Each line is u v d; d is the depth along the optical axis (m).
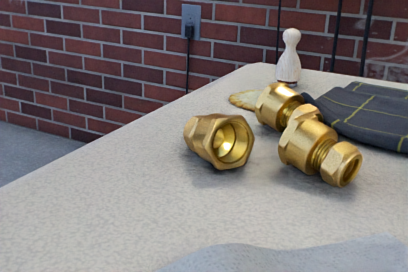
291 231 0.253
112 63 2.076
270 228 0.254
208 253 0.209
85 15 2.065
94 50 2.100
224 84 0.499
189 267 0.207
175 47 1.910
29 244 0.235
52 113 2.333
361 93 0.468
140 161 0.324
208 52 1.850
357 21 1.570
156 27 1.922
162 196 0.282
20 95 2.397
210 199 0.280
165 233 0.247
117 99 2.123
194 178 0.304
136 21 1.956
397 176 0.316
